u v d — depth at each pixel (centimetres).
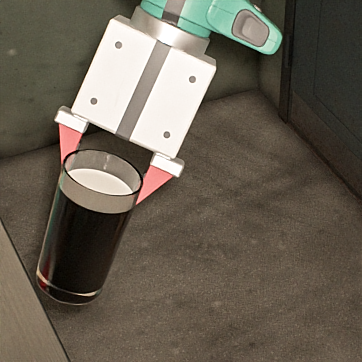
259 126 293.1
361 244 255.0
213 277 246.6
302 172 277.0
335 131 268.0
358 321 235.3
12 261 122.2
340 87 259.1
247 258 251.6
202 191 271.3
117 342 231.1
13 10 257.5
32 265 250.4
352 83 253.0
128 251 253.9
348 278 245.9
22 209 266.4
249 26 82.6
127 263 250.6
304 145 286.1
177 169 87.5
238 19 82.2
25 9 258.8
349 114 258.7
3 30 259.6
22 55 266.3
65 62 273.3
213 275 247.2
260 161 280.8
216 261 250.9
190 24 83.1
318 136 277.4
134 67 83.8
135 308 239.1
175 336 232.3
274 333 232.7
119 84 84.2
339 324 234.6
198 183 273.8
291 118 289.7
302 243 255.5
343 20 248.7
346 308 238.4
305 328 233.8
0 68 265.8
